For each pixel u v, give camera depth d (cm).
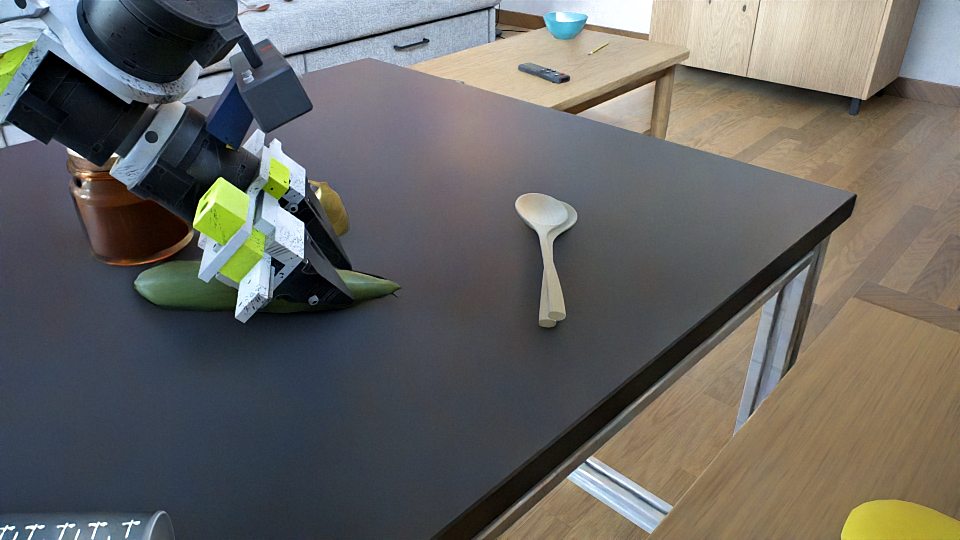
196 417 41.2
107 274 54.9
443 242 58.6
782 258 56.5
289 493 36.3
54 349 46.8
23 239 59.9
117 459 38.4
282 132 81.1
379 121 83.8
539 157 73.9
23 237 60.2
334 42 292.9
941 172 245.5
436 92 93.1
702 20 319.3
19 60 38.0
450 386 43.2
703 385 152.1
